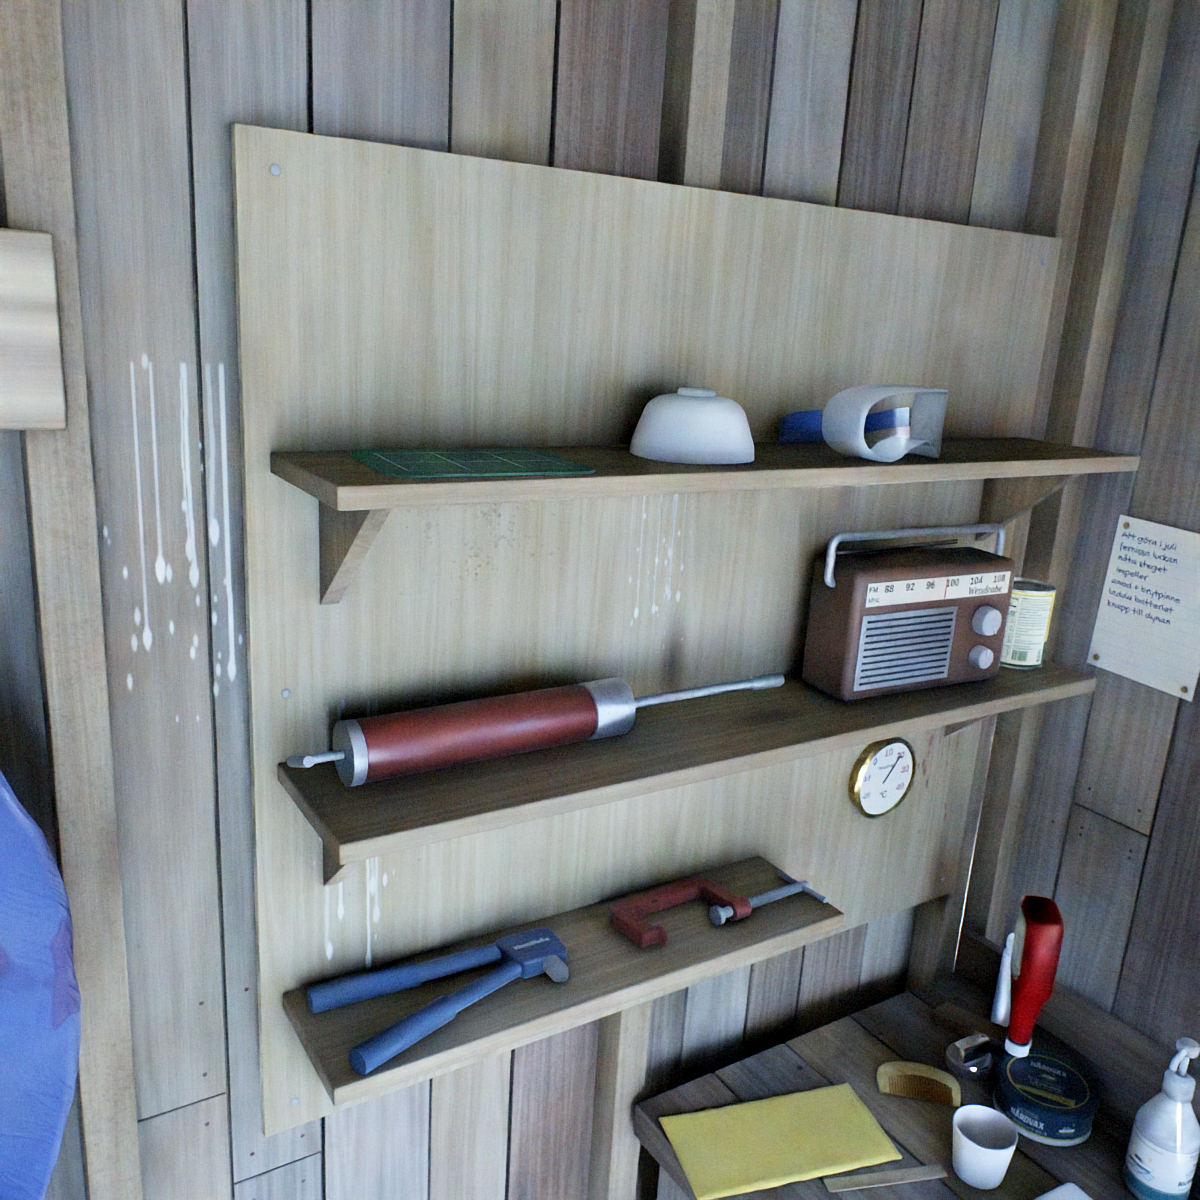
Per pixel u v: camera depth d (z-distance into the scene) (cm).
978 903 162.6
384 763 91.2
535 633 107.6
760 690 122.4
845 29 116.6
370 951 106.8
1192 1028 140.6
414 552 98.1
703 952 113.2
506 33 96.7
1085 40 130.6
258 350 86.1
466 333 95.3
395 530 96.6
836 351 119.6
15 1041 74.4
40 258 75.8
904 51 121.6
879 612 117.5
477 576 102.3
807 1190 121.4
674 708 115.2
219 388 91.2
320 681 96.4
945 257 124.9
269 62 86.8
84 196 82.1
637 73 104.5
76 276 79.2
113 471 88.3
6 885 72.3
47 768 91.5
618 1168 137.5
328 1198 119.5
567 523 106.3
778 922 119.7
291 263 85.8
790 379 117.0
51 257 76.1
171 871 99.8
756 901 120.8
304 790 91.1
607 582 110.8
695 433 96.6
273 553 91.1
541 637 108.1
